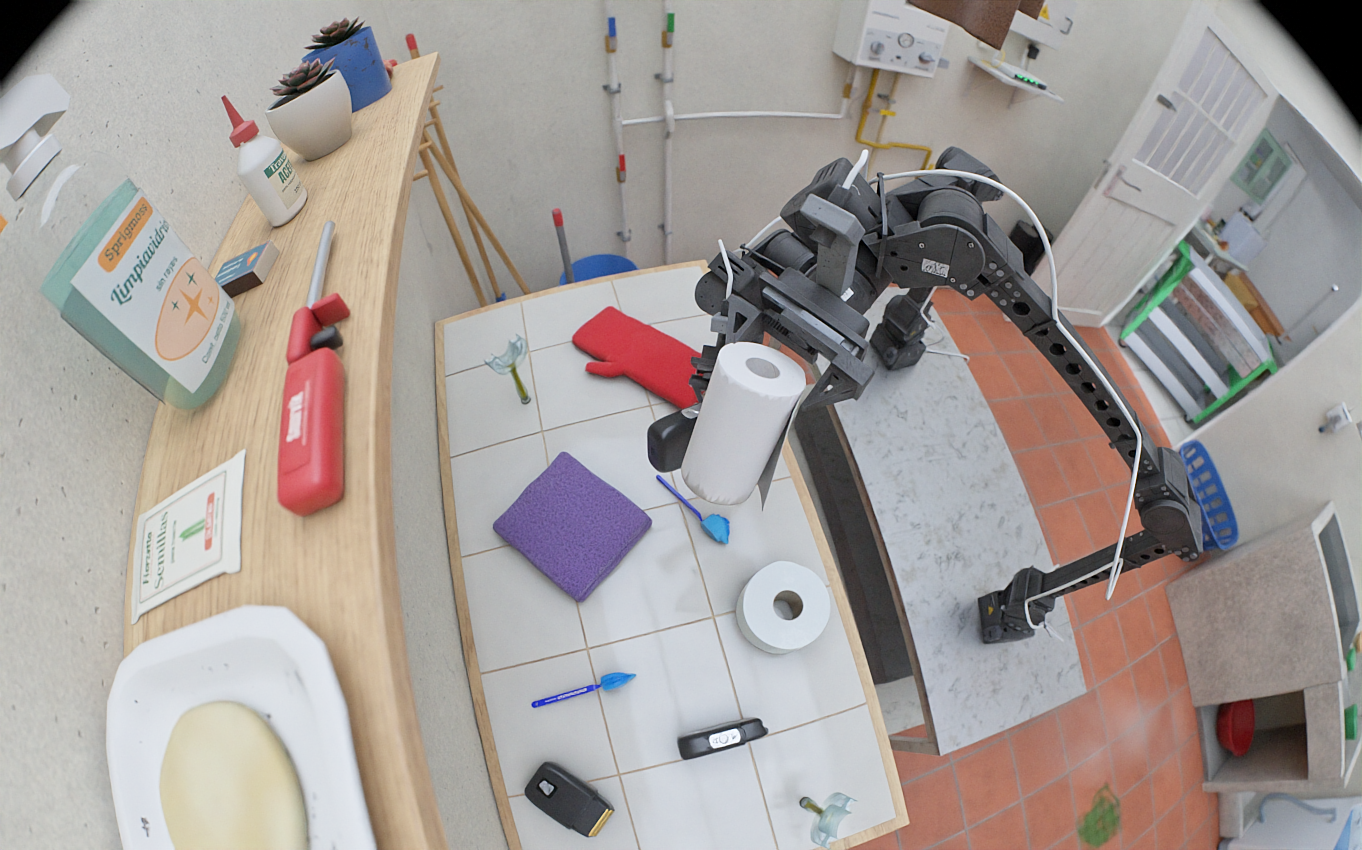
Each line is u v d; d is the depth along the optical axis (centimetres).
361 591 18.2
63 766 10.9
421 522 73.5
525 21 74.9
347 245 24.4
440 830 17.2
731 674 76.3
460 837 56.1
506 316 95.8
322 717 14.7
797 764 72.5
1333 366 56.8
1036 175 142.0
